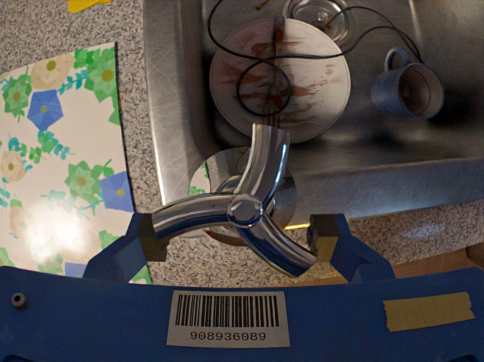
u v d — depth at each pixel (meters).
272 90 0.432
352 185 0.297
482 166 0.306
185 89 0.269
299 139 0.454
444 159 0.303
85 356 0.070
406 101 0.462
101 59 0.253
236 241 0.171
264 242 0.118
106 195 0.280
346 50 0.428
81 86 0.256
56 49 0.248
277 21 0.411
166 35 0.255
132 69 0.261
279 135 0.117
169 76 0.264
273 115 0.450
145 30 0.252
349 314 0.086
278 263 0.119
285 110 0.452
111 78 0.258
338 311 0.087
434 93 0.392
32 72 0.247
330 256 0.135
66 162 0.270
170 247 0.299
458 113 0.401
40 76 0.249
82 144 0.268
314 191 0.296
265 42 0.428
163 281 0.307
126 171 0.278
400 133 0.475
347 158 0.348
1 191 0.270
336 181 0.295
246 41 0.424
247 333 0.081
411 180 0.301
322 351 0.076
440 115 0.447
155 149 0.277
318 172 0.294
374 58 0.450
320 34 0.422
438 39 0.399
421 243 0.320
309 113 0.456
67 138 0.266
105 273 0.105
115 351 0.073
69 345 0.072
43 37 0.243
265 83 0.442
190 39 0.316
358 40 0.435
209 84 0.427
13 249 0.284
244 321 0.085
